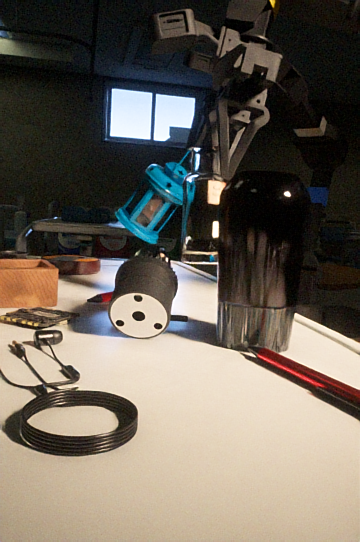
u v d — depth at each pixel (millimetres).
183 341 413
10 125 5237
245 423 261
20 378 305
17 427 240
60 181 5429
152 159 5591
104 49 4422
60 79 5263
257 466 217
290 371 335
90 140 5424
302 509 188
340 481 209
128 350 378
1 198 5335
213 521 177
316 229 1069
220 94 555
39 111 5272
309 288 1028
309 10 496
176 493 193
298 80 844
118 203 5593
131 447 227
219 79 546
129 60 4592
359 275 2025
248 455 227
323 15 493
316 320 1026
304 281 1033
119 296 385
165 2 3322
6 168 5297
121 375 322
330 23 502
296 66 4569
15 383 297
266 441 242
